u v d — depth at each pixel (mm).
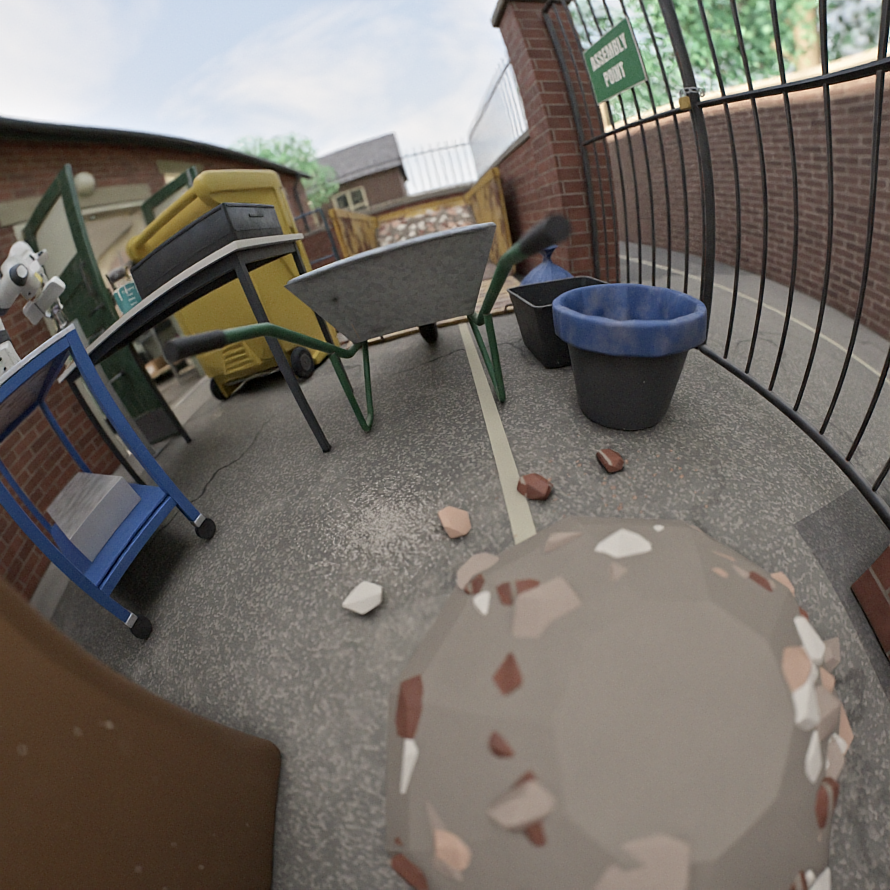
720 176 1843
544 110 1059
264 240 784
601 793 179
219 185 1031
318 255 4494
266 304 1495
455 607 537
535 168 1609
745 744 150
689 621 288
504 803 203
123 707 170
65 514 645
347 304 898
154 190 1874
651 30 314
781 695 166
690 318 570
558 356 1173
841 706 136
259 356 1700
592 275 1625
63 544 687
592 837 141
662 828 121
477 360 1430
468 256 808
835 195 723
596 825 151
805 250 1301
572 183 1308
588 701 262
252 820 231
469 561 618
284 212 1534
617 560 434
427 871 184
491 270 2945
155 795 132
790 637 236
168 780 163
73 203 710
